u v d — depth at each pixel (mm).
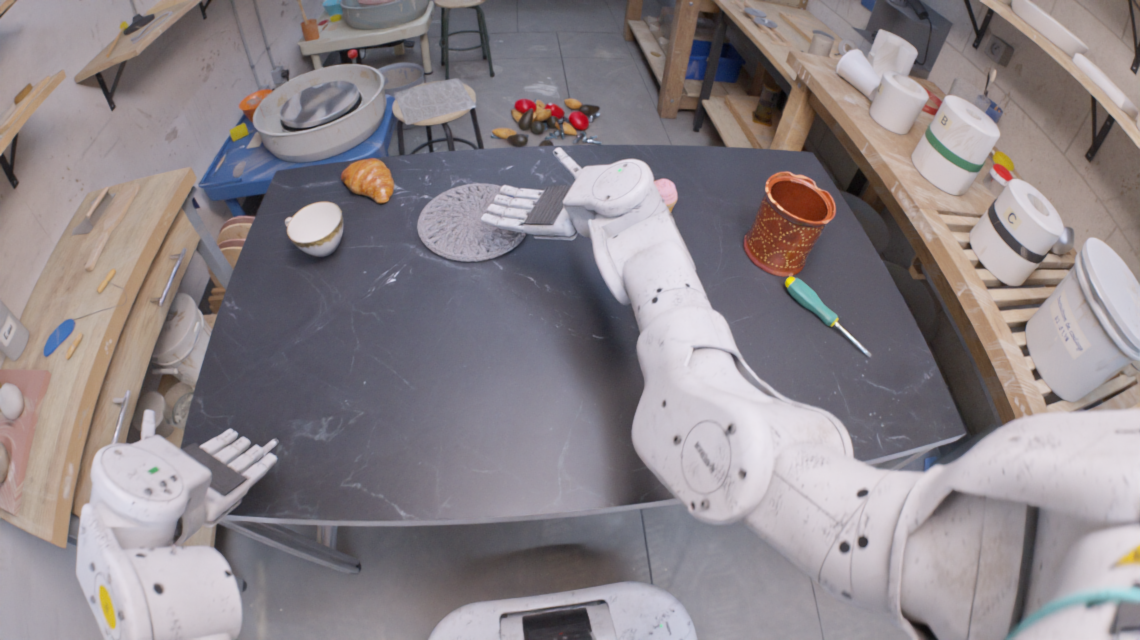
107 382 665
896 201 920
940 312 1358
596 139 2257
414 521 552
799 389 683
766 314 762
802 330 747
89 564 180
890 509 212
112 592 171
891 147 916
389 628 1041
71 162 794
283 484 555
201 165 1464
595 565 1181
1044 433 151
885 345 739
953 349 1301
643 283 486
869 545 210
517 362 688
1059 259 768
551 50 2850
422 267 781
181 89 1269
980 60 1012
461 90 1616
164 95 1178
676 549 1212
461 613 779
